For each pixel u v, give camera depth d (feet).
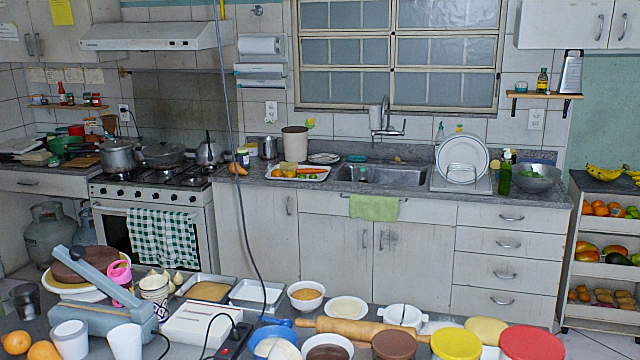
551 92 8.502
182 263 9.708
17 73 11.581
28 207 12.012
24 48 10.331
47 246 11.356
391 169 9.554
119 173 9.933
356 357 4.451
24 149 10.572
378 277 8.916
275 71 9.628
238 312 4.916
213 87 10.411
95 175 10.116
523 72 8.753
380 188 8.263
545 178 7.611
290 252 9.260
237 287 5.418
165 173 10.060
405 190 8.145
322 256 9.096
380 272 8.871
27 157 10.225
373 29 9.352
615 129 8.647
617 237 9.136
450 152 8.330
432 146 9.536
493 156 9.280
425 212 8.260
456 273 8.469
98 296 5.414
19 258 11.865
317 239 9.006
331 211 8.740
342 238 8.857
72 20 9.789
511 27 8.571
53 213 11.940
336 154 10.138
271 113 10.333
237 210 9.278
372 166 9.629
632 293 9.398
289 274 9.430
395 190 8.161
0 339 4.828
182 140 11.161
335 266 9.089
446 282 8.576
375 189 8.249
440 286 8.633
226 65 10.268
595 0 7.209
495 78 8.944
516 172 8.321
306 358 4.348
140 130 11.172
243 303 5.167
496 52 9.039
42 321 5.092
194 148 10.892
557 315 9.250
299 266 9.307
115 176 9.962
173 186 9.291
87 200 12.374
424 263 8.573
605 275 8.482
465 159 8.297
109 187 9.742
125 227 9.923
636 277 8.349
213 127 10.832
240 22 9.882
